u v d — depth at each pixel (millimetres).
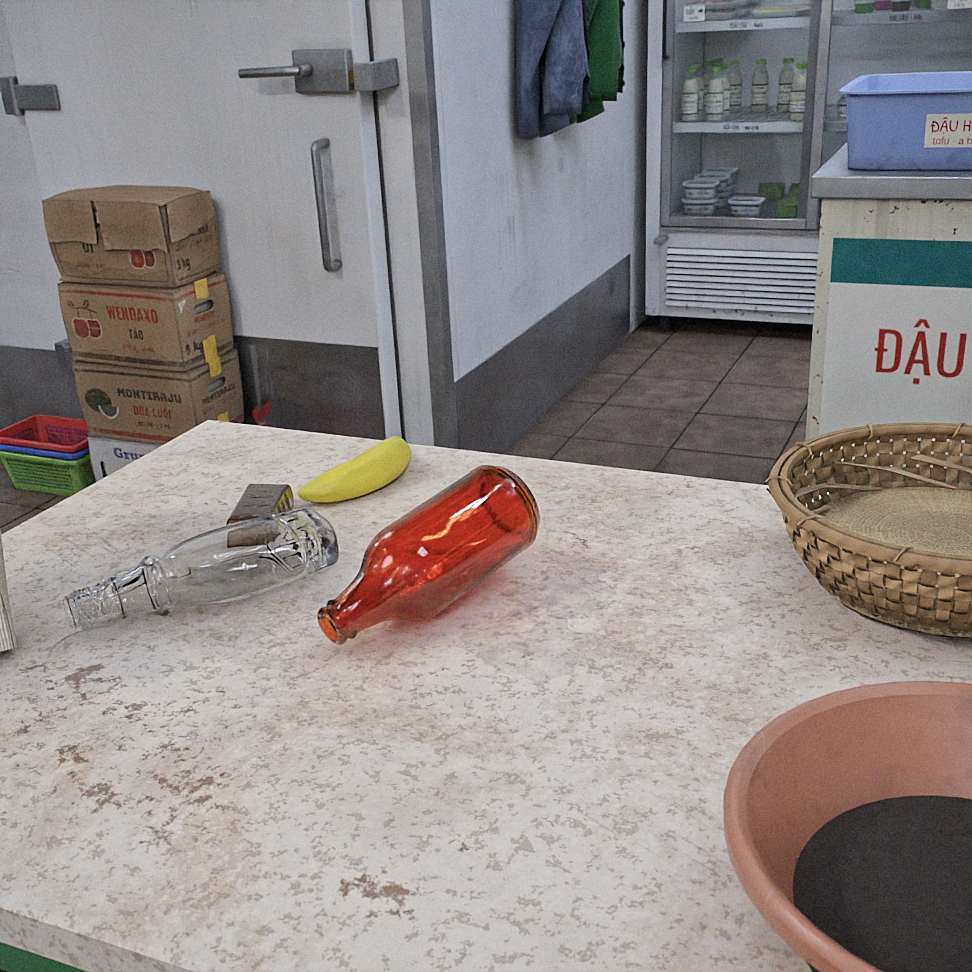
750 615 822
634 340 4305
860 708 607
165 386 2889
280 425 3111
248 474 1106
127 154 2976
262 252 2926
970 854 566
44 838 641
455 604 856
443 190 2816
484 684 758
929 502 897
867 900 542
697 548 920
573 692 744
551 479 1060
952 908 534
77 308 2905
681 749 685
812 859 568
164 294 2774
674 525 960
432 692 752
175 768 692
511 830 627
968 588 733
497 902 580
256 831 637
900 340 2167
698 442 3352
